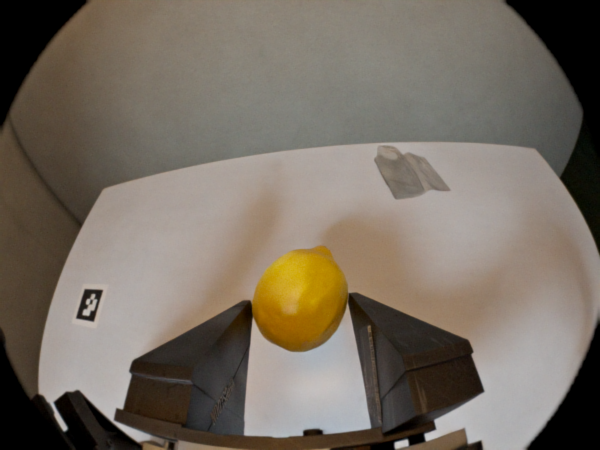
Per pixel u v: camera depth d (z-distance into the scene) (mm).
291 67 568
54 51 333
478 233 333
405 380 61
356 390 236
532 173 401
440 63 520
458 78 546
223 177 487
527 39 333
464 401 52
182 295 335
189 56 516
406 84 591
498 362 216
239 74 577
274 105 661
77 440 71
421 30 450
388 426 71
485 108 609
